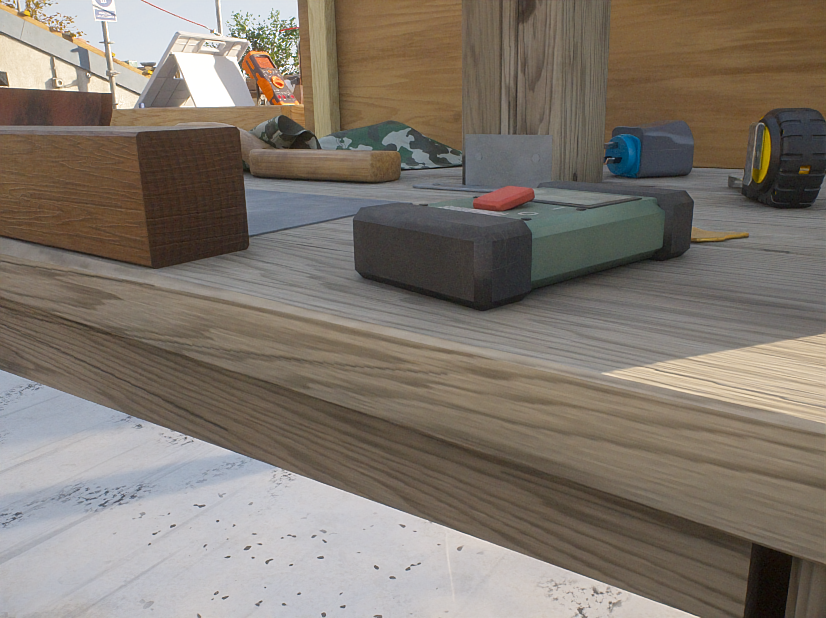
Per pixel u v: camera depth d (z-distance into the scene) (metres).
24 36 5.723
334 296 0.315
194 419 0.399
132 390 0.435
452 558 0.151
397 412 0.275
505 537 0.278
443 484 0.292
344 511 0.169
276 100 2.120
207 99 1.849
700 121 0.888
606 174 0.771
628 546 0.245
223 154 0.400
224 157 0.401
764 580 0.272
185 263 0.389
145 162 0.364
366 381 0.282
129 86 6.469
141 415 0.435
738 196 0.583
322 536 0.160
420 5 1.100
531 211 0.326
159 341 0.371
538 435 0.237
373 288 0.327
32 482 0.186
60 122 0.831
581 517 0.254
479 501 0.282
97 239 0.404
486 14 0.635
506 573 0.146
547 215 0.314
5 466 0.195
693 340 0.247
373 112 1.205
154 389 0.418
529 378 0.234
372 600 0.139
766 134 0.516
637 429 0.214
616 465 0.221
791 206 0.515
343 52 1.216
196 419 0.397
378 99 1.192
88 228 0.407
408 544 0.156
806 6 0.794
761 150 0.522
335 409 0.323
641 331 0.258
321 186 0.731
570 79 0.621
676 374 0.218
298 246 0.427
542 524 0.265
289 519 0.167
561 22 0.596
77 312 0.420
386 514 0.167
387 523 0.164
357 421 0.315
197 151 0.387
